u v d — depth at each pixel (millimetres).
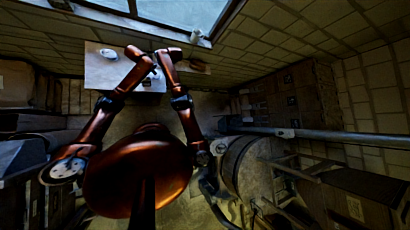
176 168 391
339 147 1278
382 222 559
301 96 1200
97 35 737
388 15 688
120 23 647
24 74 893
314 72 1085
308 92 1144
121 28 692
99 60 779
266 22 696
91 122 425
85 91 1325
